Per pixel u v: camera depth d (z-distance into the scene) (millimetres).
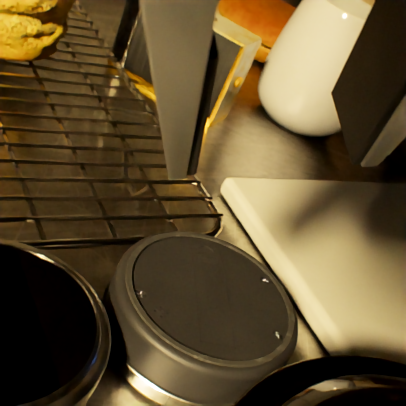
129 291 210
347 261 304
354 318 270
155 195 282
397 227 352
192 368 197
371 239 330
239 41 361
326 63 392
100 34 403
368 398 135
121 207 291
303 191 345
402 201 382
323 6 388
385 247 329
